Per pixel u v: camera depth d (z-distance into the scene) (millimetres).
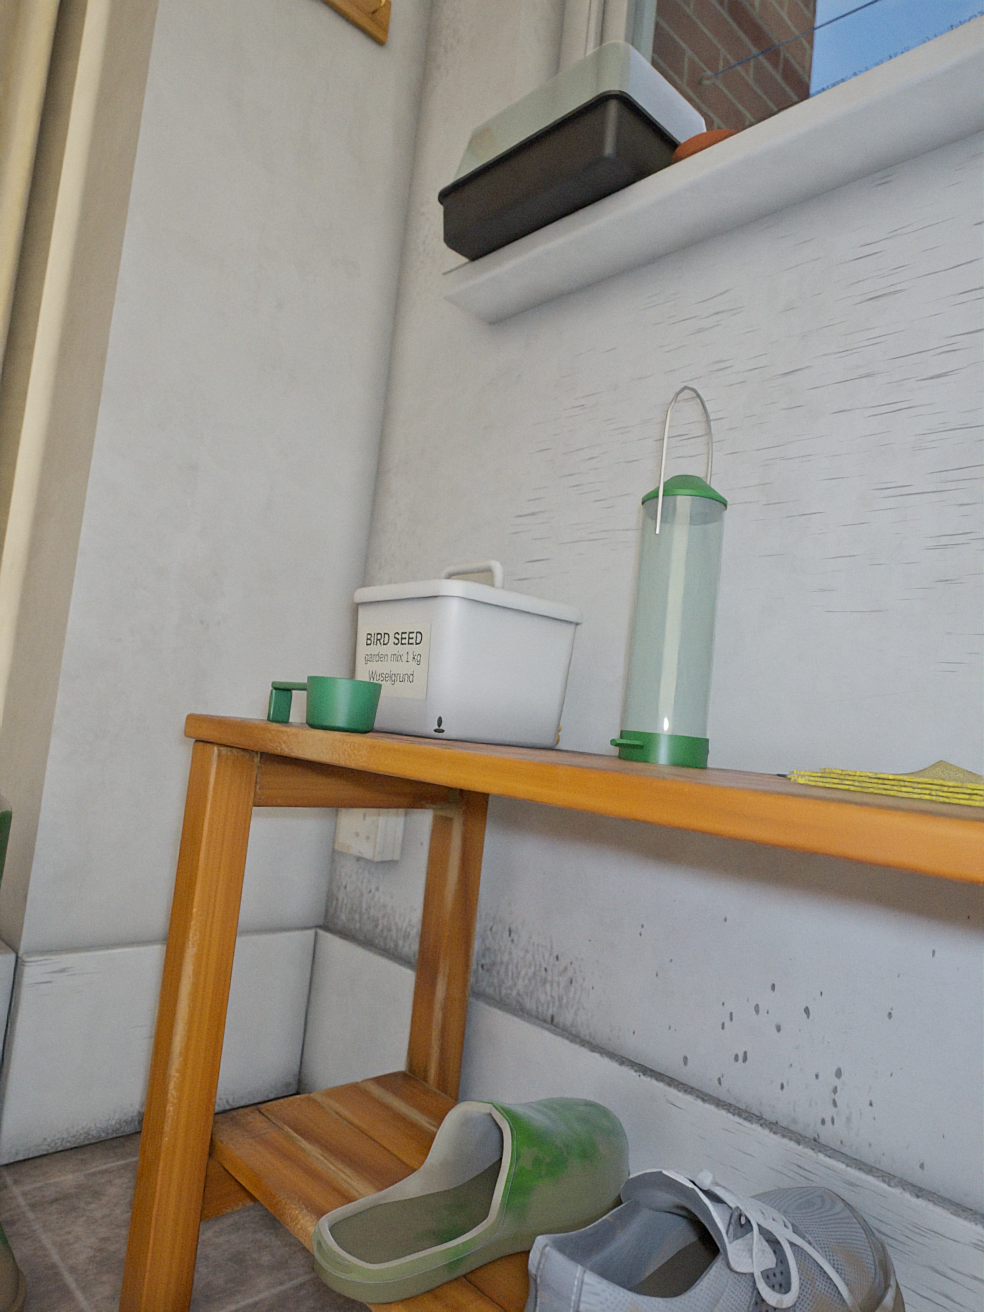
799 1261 471
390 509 1125
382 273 1166
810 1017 642
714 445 772
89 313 986
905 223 671
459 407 1048
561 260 870
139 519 944
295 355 1075
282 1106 732
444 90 1165
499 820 904
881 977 609
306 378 1086
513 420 973
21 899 883
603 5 1081
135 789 943
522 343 980
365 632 744
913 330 655
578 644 857
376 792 776
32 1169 838
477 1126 619
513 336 993
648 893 759
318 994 1059
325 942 1063
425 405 1099
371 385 1155
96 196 1030
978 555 600
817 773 474
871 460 665
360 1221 549
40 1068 859
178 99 971
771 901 676
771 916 674
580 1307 373
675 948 732
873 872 623
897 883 610
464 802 839
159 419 959
